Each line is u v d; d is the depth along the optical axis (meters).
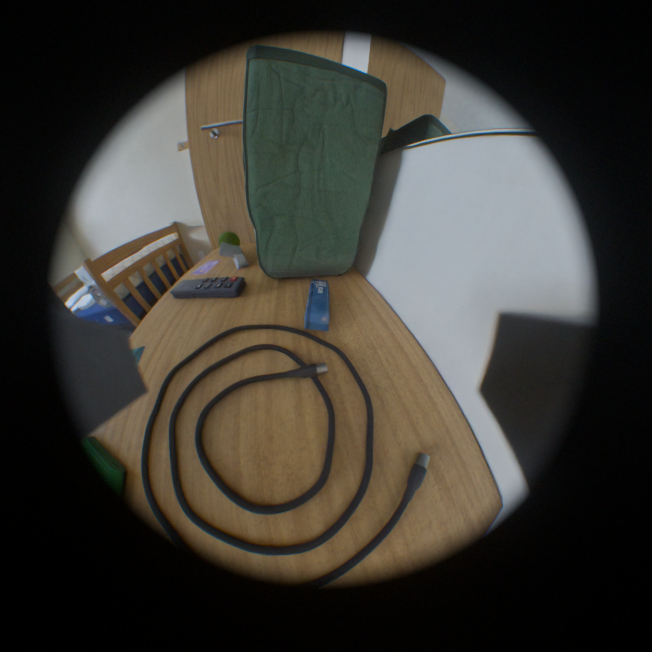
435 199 0.101
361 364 0.132
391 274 0.209
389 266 0.210
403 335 0.167
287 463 0.062
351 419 0.091
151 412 0.053
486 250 0.067
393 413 0.094
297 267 0.220
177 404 0.067
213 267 0.276
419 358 0.140
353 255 0.226
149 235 0.519
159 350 0.101
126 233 0.529
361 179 0.134
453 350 0.110
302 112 0.064
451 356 0.112
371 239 0.248
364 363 0.133
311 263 0.220
